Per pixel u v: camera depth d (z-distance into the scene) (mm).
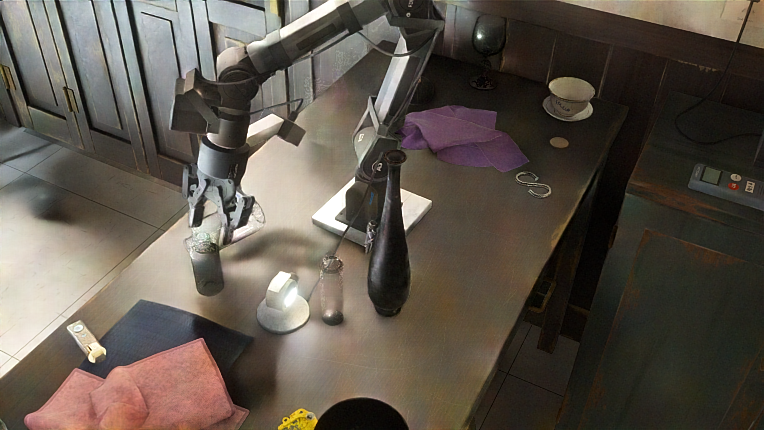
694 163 1366
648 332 1492
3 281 2276
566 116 1588
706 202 1282
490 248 1287
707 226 1297
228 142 1150
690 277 1371
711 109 1504
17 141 2816
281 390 1058
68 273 2307
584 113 1591
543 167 1463
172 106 1124
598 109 1624
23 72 2690
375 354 1109
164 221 2497
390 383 1071
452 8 1728
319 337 1131
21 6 2468
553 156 1491
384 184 1265
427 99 1602
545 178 1437
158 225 2481
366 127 1255
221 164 1157
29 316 2174
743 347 1404
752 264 1296
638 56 1586
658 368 1534
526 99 1648
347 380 1073
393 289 1109
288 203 1365
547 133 1551
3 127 2882
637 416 1643
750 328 1373
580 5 1581
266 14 1985
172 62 2278
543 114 1605
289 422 1011
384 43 1825
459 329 1149
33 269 2316
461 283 1223
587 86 1585
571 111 1557
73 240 2418
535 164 1470
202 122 1126
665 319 1453
